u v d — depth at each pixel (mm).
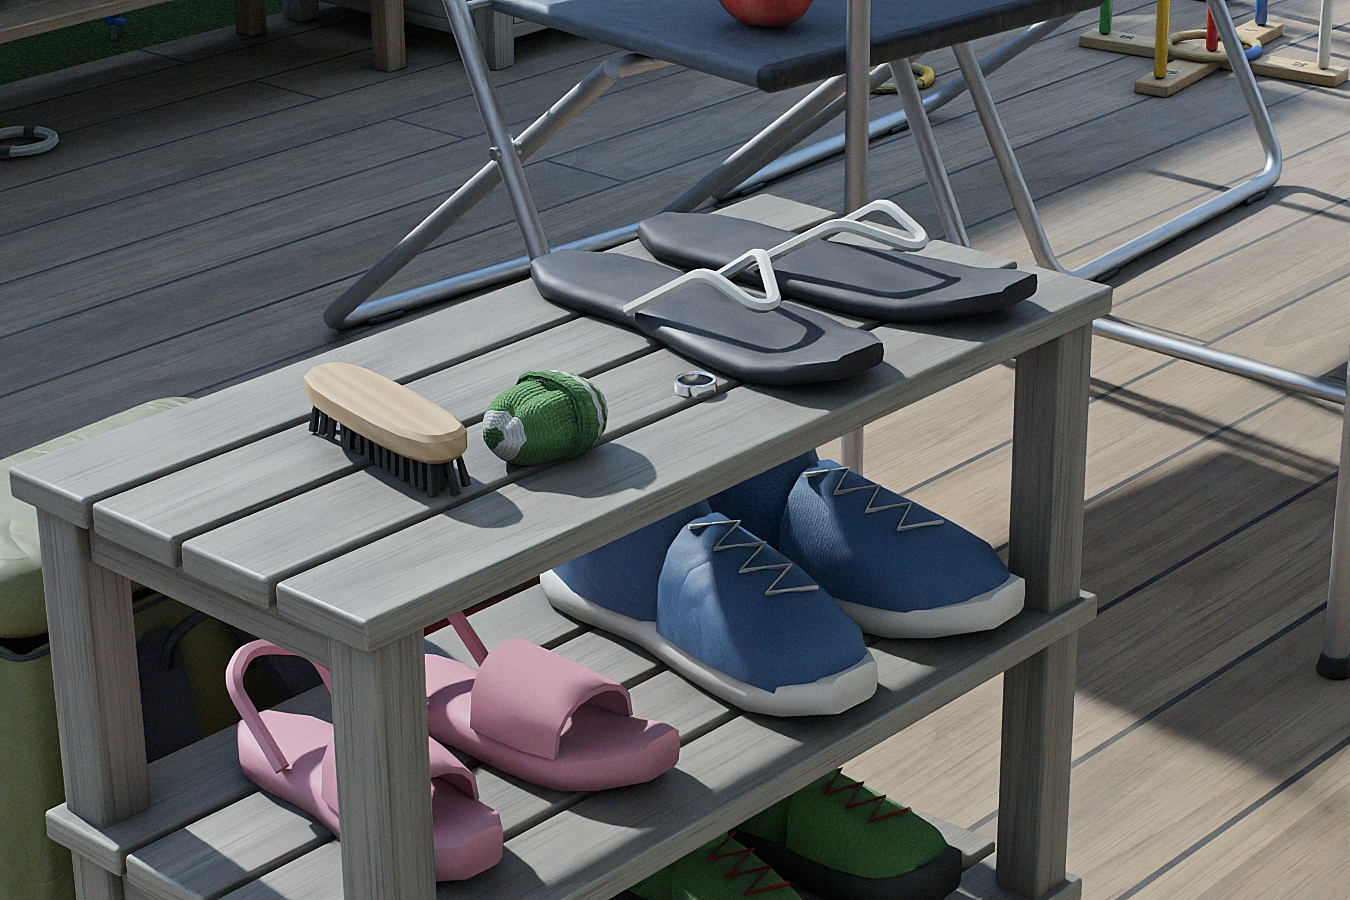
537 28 4312
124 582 1618
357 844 1490
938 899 1947
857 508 1869
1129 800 2333
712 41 2743
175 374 3191
